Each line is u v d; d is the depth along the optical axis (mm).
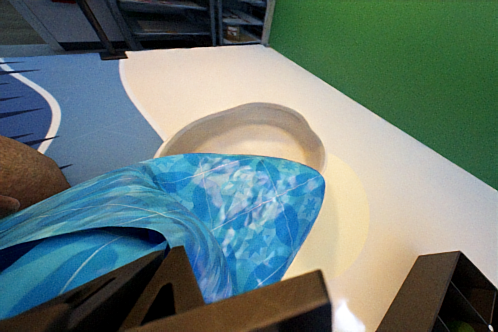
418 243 328
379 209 364
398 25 515
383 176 438
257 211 220
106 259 70
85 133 344
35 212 115
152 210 105
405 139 592
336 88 773
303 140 421
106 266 67
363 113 663
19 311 59
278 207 229
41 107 366
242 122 440
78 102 398
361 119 626
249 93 589
